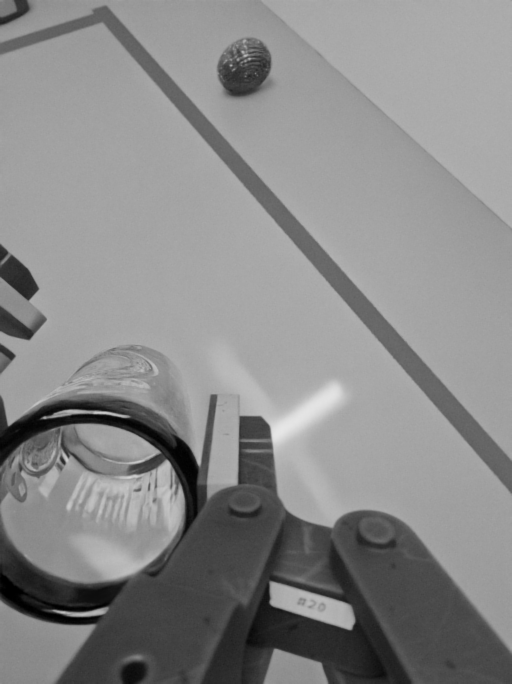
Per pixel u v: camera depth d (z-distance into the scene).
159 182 0.618
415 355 0.542
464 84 0.578
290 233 0.600
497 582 0.450
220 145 0.653
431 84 0.614
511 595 0.446
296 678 0.407
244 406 0.503
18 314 0.115
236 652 0.053
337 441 0.495
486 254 0.610
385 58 0.651
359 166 0.656
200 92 0.693
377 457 0.491
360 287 0.575
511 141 0.567
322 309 0.558
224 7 0.779
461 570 0.452
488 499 0.482
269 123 0.677
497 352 0.552
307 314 0.554
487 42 0.530
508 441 0.508
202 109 0.679
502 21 0.506
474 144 0.609
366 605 0.057
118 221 0.588
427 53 0.596
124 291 0.548
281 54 0.741
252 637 0.072
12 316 0.114
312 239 0.599
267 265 0.578
